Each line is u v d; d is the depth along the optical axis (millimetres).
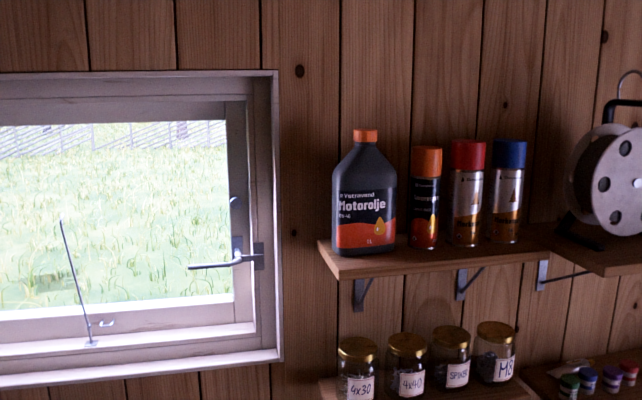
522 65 975
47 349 937
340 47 891
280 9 847
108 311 992
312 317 1000
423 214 879
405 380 929
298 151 914
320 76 890
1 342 955
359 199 836
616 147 857
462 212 894
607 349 1217
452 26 924
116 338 985
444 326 1016
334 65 891
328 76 893
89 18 782
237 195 996
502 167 900
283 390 1025
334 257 859
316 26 868
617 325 1202
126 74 812
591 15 984
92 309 998
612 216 897
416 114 949
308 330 1005
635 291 1190
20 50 770
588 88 1022
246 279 1042
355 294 1005
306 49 873
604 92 1034
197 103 936
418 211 881
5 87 809
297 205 937
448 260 844
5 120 866
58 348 942
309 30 867
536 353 1160
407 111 943
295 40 865
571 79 1008
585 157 920
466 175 877
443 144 976
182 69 835
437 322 1072
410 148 967
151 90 865
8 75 770
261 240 976
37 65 781
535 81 990
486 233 956
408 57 918
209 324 1047
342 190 830
